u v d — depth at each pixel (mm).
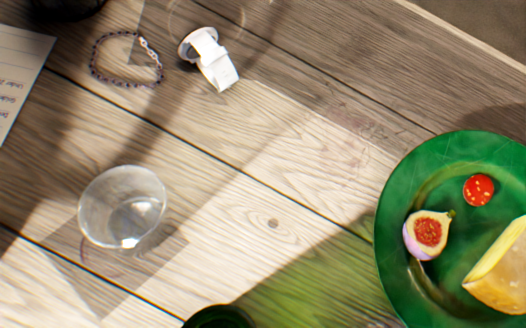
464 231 782
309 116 801
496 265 684
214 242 725
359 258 751
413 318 719
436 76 860
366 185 784
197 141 762
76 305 678
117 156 739
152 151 748
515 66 892
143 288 695
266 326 705
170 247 715
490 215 796
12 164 715
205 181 747
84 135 740
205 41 755
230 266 720
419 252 730
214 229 730
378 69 846
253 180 759
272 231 742
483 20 1777
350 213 767
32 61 758
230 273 717
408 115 830
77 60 770
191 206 734
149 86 772
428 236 744
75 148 733
